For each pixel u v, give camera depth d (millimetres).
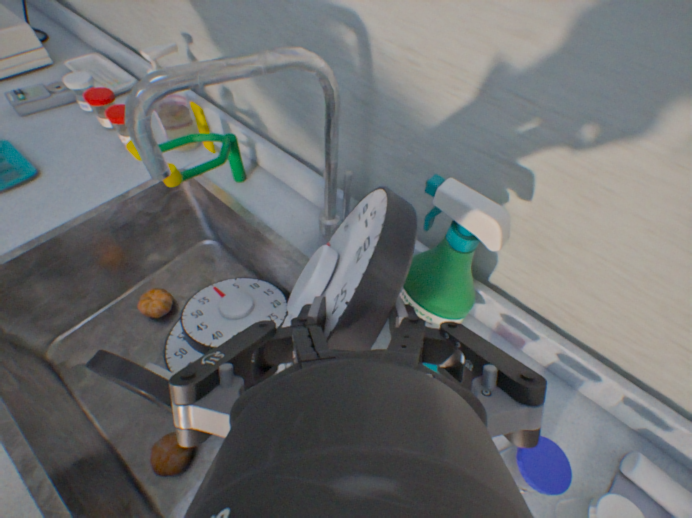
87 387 584
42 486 347
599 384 417
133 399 579
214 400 117
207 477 64
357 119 454
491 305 461
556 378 459
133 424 558
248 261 716
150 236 663
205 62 267
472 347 141
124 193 587
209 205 659
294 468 51
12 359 492
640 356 388
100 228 574
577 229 346
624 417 424
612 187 301
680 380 373
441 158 403
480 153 366
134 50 777
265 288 673
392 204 223
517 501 57
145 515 464
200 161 653
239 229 627
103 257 609
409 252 206
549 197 345
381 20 348
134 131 270
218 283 670
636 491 387
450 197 304
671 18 220
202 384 117
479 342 145
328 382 72
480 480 54
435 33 321
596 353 427
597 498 322
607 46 248
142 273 699
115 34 792
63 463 395
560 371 449
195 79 265
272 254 590
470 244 322
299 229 574
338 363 79
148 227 648
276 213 591
